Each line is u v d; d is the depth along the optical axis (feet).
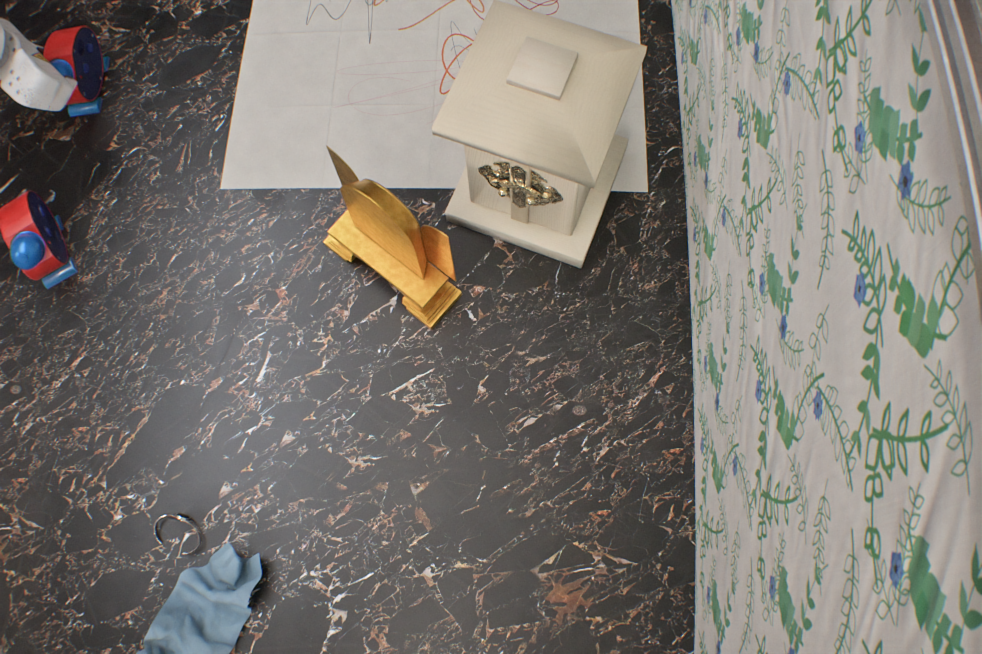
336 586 3.352
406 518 3.418
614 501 3.400
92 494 3.495
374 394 3.568
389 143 3.893
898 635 1.399
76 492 3.499
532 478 3.442
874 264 1.627
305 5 4.144
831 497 1.833
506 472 3.453
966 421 1.219
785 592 2.122
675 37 3.970
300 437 3.530
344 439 3.520
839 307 1.831
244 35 4.113
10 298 3.774
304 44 4.075
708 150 3.264
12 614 3.351
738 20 2.722
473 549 3.372
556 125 2.957
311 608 3.330
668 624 3.251
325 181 3.854
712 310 3.183
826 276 1.920
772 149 2.371
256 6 4.161
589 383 3.540
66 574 3.398
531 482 3.437
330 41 4.072
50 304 3.754
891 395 1.529
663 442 3.457
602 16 4.045
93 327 3.711
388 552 3.383
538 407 3.522
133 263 3.789
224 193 3.864
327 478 3.477
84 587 3.380
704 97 3.324
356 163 3.872
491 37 3.105
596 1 4.072
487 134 3.008
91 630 3.327
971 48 1.020
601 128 2.991
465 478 3.454
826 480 1.874
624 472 3.431
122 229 3.841
